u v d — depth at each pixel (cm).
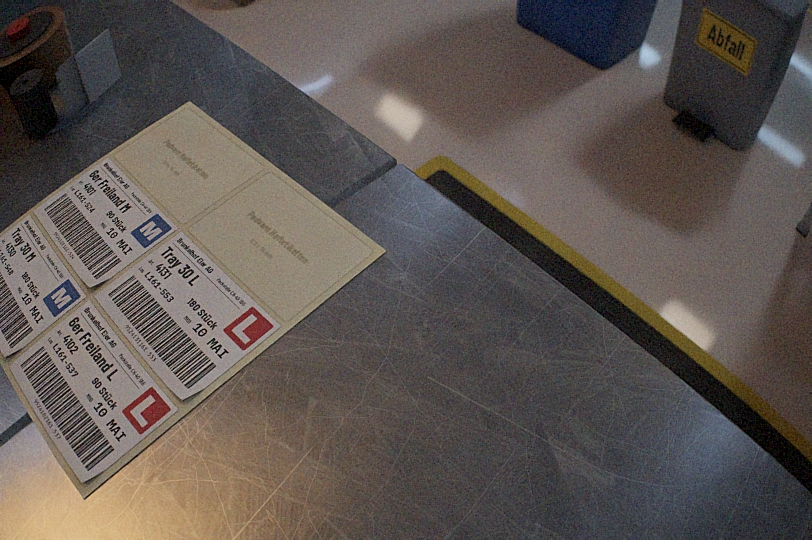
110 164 47.2
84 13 62.4
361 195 45.4
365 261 41.8
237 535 31.3
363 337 38.6
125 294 40.0
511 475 33.5
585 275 139.4
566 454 34.2
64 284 40.4
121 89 53.2
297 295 40.2
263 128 49.6
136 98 52.3
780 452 112.5
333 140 48.7
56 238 42.8
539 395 36.4
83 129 50.1
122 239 42.8
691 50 157.9
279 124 49.9
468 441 34.8
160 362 37.2
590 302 135.2
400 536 31.5
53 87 53.8
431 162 160.4
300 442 34.6
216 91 52.5
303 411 35.7
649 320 132.6
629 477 33.3
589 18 175.9
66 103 49.3
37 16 52.9
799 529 29.8
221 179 46.2
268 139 48.8
